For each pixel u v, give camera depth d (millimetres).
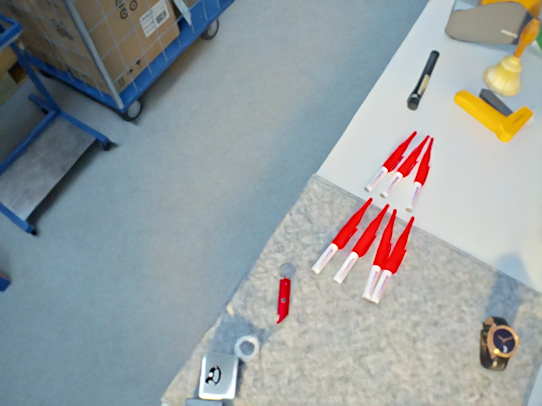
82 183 1720
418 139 743
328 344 588
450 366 567
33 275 1542
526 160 719
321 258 632
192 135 1809
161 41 1748
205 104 1884
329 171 718
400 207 685
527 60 829
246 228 1610
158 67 1746
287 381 567
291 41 2050
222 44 2054
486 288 615
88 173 1741
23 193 1575
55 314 1473
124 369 1385
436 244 650
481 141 739
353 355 580
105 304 1489
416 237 656
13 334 1440
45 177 1605
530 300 603
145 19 1596
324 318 605
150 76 1725
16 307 1486
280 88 1913
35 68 2015
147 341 1428
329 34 2067
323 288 625
